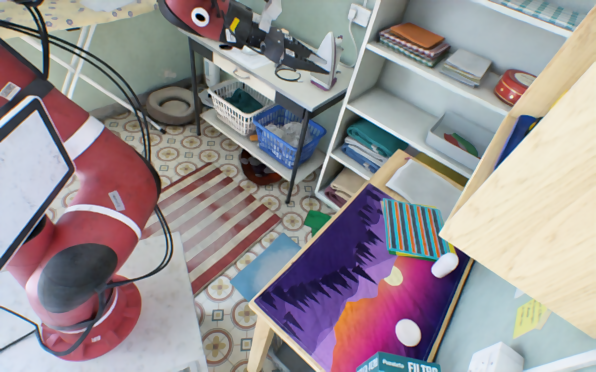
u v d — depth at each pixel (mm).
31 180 458
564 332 427
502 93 1172
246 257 1730
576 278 349
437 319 839
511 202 351
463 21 1341
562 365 380
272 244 1811
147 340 743
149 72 2350
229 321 1487
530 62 1269
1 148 399
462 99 1504
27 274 505
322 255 909
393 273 912
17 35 1313
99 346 709
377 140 1637
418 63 1281
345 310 810
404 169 1241
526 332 505
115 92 2228
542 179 319
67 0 1533
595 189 295
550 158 305
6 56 492
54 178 507
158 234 1722
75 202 541
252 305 776
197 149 2237
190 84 2722
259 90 1650
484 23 1299
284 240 1844
